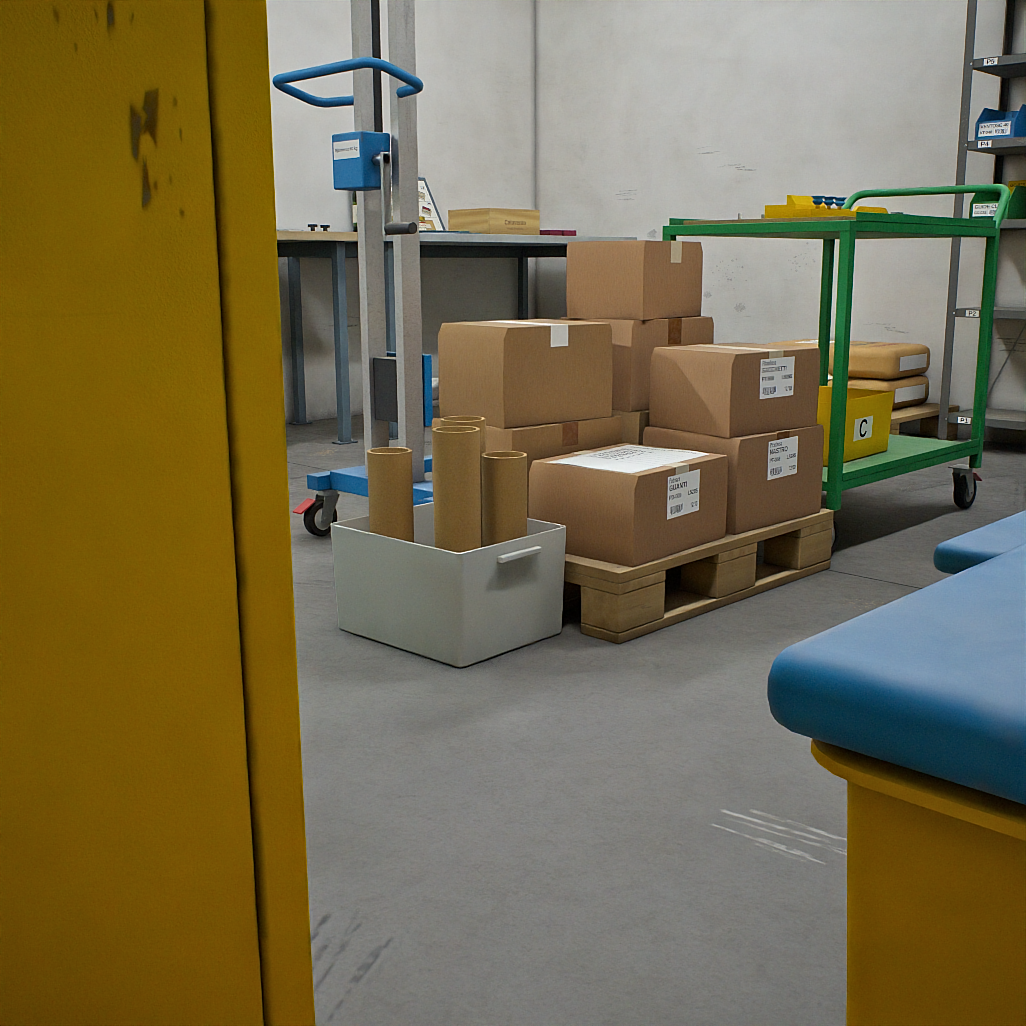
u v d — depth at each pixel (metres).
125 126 0.305
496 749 1.764
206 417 0.335
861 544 3.036
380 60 2.534
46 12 0.286
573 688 2.016
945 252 4.786
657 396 2.644
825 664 0.241
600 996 1.166
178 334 0.325
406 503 2.276
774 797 1.601
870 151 4.946
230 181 0.331
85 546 0.314
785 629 2.335
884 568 2.797
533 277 6.418
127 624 0.327
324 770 1.693
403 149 2.762
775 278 5.369
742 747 1.767
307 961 0.396
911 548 2.992
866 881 0.254
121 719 0.330
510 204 6.212
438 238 4.855
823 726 0.241
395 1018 1.133
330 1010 1.145
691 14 5.461
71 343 0.303
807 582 2.678
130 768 0.334
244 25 0.327
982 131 4.291
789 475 2.629
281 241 4.633
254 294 0.343
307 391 5.459
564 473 2.336
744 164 5.389
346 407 4.756
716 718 1.880
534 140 6.268
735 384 2.477
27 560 0.303
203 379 0.332
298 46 5.148
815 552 2.738
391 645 2.239
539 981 1.191
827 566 2.789
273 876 0.380
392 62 2.719
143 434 0.322
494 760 1.725
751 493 2.537
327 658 2.175
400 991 1.175
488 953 1.240
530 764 1.711
